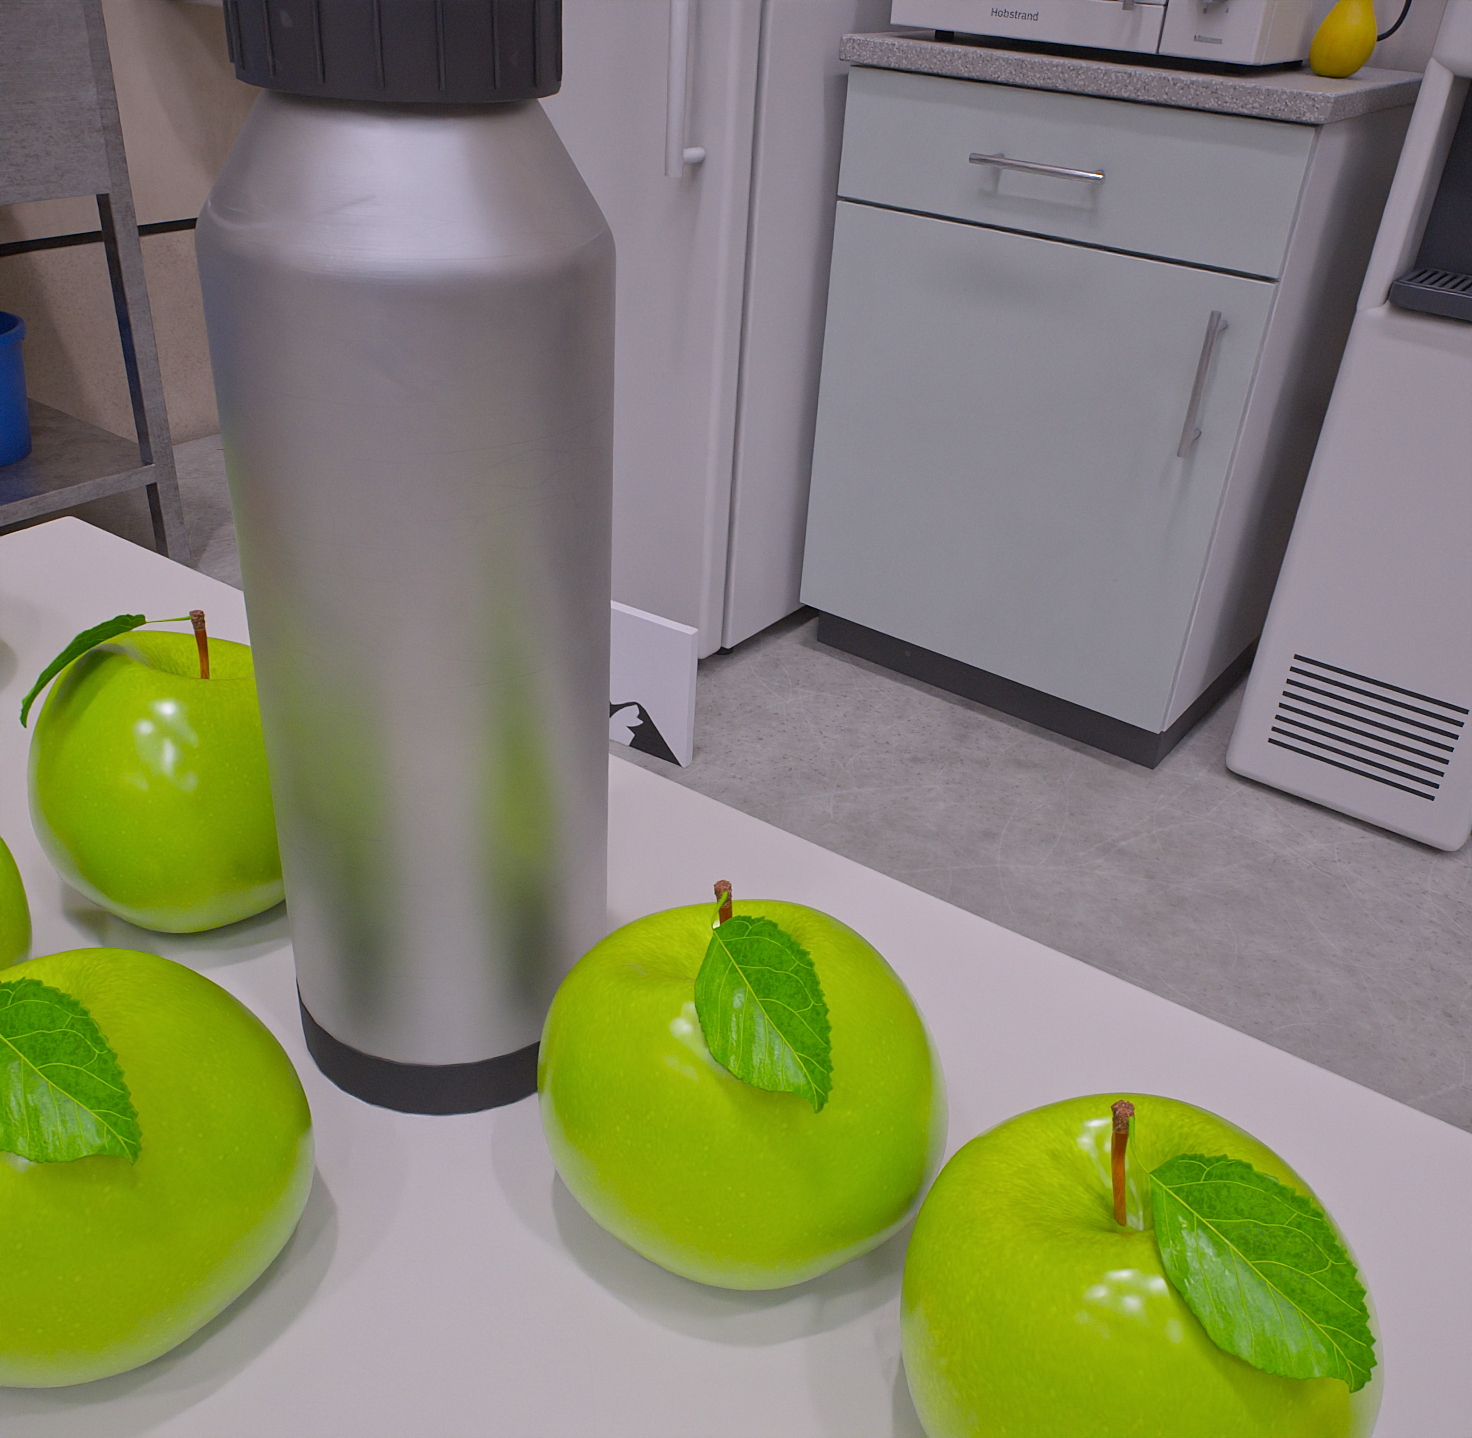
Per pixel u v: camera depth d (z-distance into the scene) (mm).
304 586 250
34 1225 221
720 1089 247
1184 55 1493
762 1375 264
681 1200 250
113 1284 229
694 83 1618
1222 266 1523
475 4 211
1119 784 1843
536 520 250
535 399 238
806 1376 265
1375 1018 1469
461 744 265
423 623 250
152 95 2430
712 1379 263
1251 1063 346
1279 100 1417
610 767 446
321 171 218
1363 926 1607
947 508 1857
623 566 2004
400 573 244
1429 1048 1434
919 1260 230
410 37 210
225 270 227
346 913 288
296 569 249
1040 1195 232
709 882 397
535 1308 274
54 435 2167
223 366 239
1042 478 1755
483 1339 267
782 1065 240
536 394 238
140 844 331
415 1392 257
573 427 248
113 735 332
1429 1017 1476
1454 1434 263
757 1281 260
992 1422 213
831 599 2038
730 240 1686
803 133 1729
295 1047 331
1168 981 1501
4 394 1994
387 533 240
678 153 1605
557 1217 293
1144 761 1883
